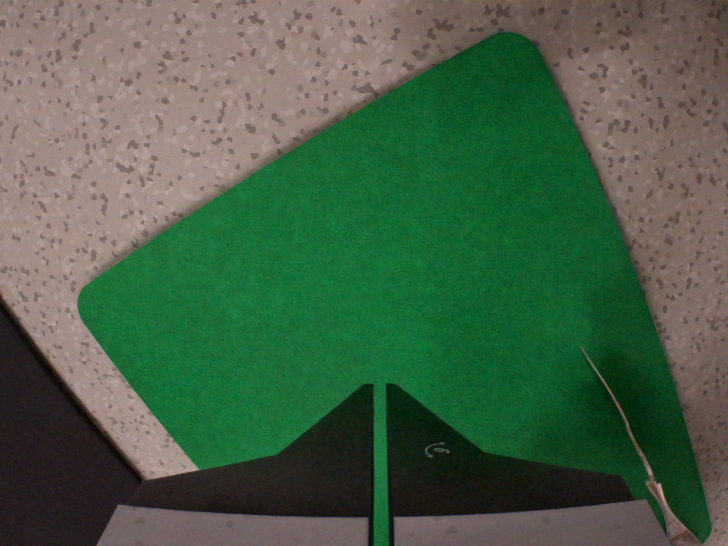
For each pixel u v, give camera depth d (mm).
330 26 166
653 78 167
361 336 198
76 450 222
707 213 182
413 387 205
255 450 217
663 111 171
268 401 208
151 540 63
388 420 105
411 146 175
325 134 174
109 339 202
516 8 162
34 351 208
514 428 210
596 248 184
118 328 200
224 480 79
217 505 73
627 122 173
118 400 216
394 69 170
